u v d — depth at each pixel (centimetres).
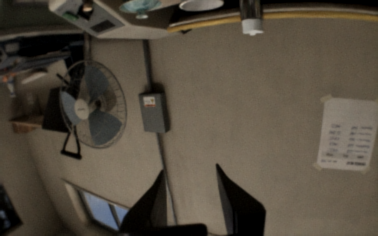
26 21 57.5
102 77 66.6
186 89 91.3
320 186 79.6
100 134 75.0
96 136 75.2
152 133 108.1
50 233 236.6
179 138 101.7
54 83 138.1
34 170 224.8
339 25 57.8
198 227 12.0
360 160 68.7
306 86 70.3
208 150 97.0
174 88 93.7
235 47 76.5
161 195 17.1
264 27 69.5
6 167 183.0
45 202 237.2
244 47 75.1
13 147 194.9
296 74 70.5
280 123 79.0
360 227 75.9
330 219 81.8
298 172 82.1
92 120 73.4
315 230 86.9
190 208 115.4
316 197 81.8
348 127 67.6
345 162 71.8
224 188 15.8
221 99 86.1
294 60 69.2
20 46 61.6
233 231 14.0
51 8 37.5
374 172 67.1
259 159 87.7
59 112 92.3
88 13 39.0
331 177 76.3
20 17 54.2
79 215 205.0
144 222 12.5
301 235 91.1
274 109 78.3
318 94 69.3
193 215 116.5
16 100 196.9
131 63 99.3
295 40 66.6
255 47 73.5
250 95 80.5
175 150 105.3
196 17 57.1
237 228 12.9
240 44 75.3
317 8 43.6
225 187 15.8
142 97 97.5
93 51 108.3
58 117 91.8
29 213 208.7
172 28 58.3
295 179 83.6
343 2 39.8
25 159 212.1
